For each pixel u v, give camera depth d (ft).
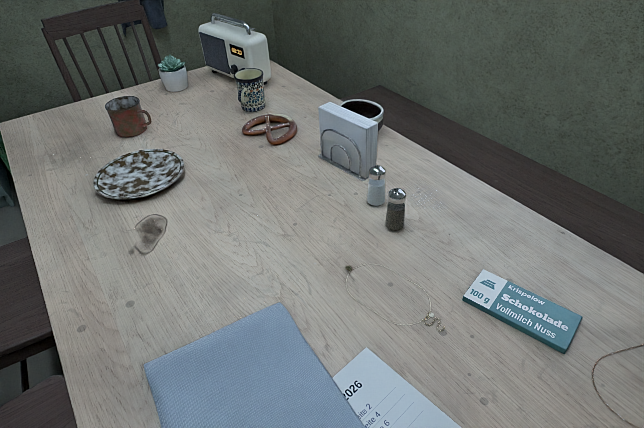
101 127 4.005
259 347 2.117
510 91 5.469
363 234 2.766
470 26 5.569
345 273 2.522
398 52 6.822
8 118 7.703
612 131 4.651
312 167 3.365
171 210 3.033
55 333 2.288
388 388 1.975
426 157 3.404
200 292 2.459
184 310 2.367
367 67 7.595
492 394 1.940
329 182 3.206
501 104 5.654
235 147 3.638
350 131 3.073
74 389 2.042
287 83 4.575
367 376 2.023
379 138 3.651
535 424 1.834
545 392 1.937
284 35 9.489
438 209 2.921
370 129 2.973
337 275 2.513
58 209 3.096
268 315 2.232
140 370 2.103
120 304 2.417
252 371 2.049
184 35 8.699
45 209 3.102
